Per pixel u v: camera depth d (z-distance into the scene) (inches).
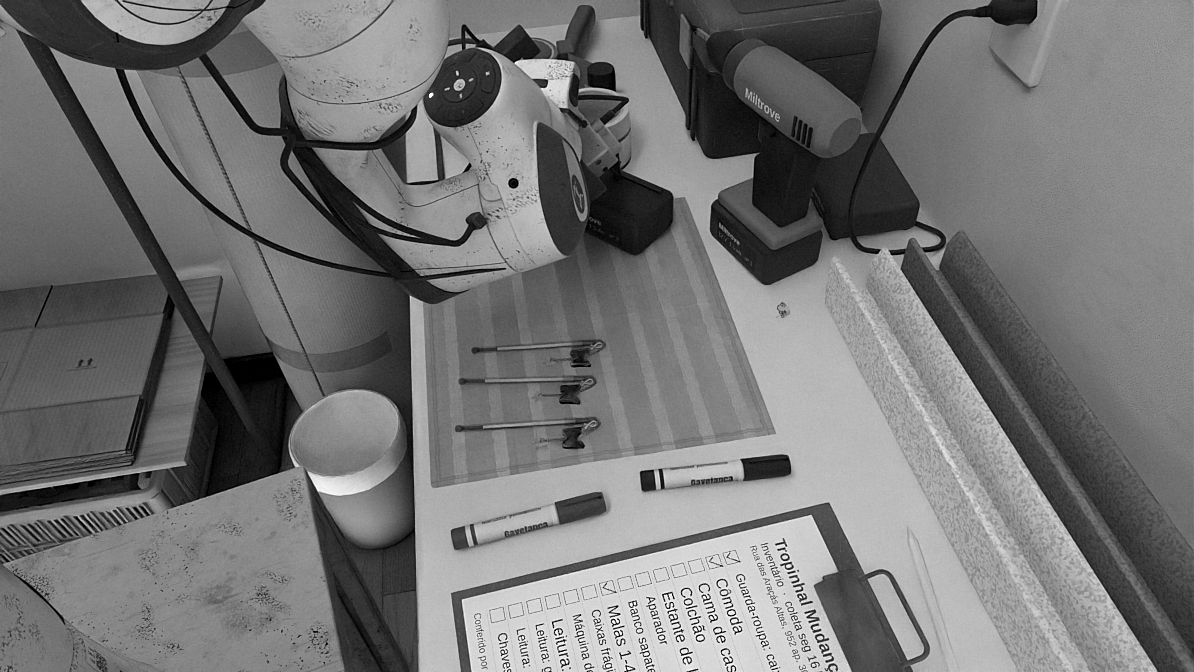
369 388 59.02
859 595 25.82
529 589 26.89
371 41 19.11
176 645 28.04
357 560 60.66
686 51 40.57
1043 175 31.46
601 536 28.25
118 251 61.47
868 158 33.92
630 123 41.36
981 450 27.98
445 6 20.73
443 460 30.54
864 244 37.54
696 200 40.10
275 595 29.11
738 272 36.64
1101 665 23.56
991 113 34.14
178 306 53.06
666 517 28.64
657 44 48.46
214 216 48.68
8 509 64.20
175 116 43.38
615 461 30.26
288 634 28.14
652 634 25.74
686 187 40.81
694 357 33.40
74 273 62.20
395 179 26.86
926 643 24.37
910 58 39.96
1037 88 31.04
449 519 28.92
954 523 26.97
